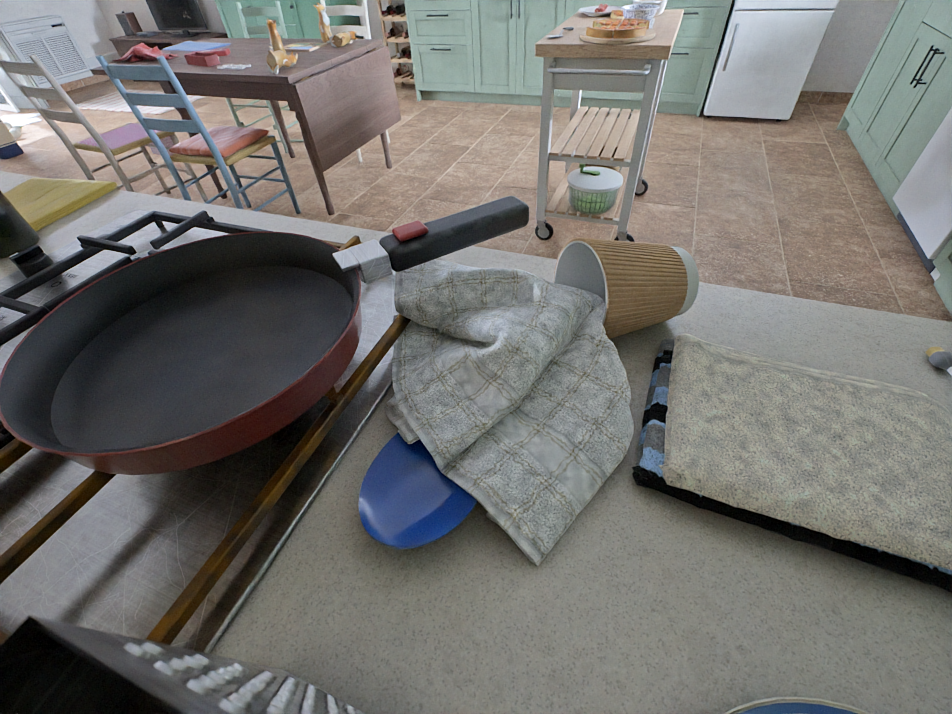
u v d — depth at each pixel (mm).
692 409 336
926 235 1886
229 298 442
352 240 522
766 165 2839
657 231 2324
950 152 1859
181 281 448
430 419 351
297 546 311
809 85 3610
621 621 268
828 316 452
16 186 802
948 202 1797
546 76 1783
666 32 1690
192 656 158
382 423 385
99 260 602
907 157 2219
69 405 345
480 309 429
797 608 267
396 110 2879
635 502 321
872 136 2644
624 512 316
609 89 1745
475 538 308
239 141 2237
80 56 5349
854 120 2932
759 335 438
